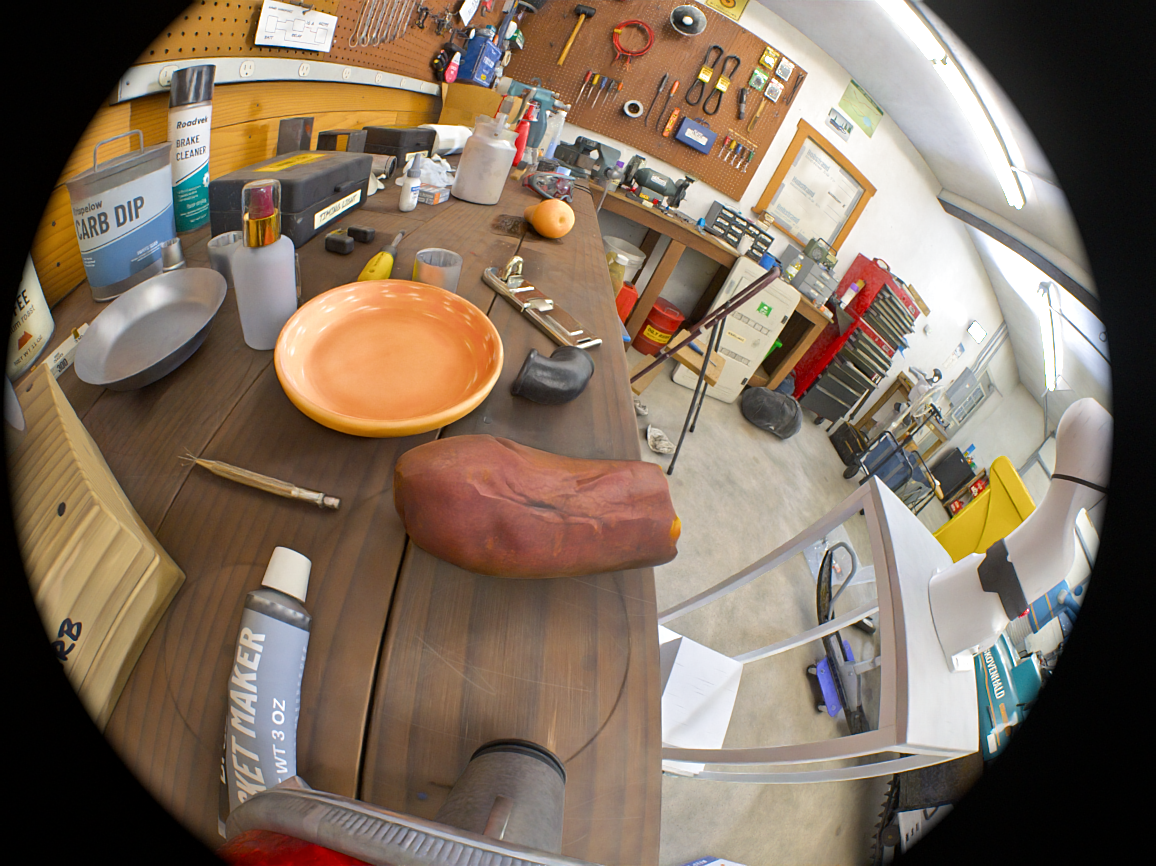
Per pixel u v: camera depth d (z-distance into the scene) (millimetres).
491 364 236
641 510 159
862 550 1845
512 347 300
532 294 358
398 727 100
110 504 54
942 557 360
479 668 133
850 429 2554
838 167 1600
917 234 1723
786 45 1047
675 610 816
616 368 333
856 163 1519
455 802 60
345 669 109
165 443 125
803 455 2348
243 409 166
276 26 185
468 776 75
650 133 1708
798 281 1963
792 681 1051
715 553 1435
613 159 1230
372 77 520
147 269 172
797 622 1285
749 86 1342
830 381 2370
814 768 731
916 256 1865
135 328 140
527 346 308
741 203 1980
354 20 333
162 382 143
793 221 2000
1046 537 111
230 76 184
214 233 246
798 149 1581
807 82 1205
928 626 229
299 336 202
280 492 143
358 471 177
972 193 981
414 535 133
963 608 203
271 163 273
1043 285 744
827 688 957
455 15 639
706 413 2178
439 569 159
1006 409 2669
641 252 2167
